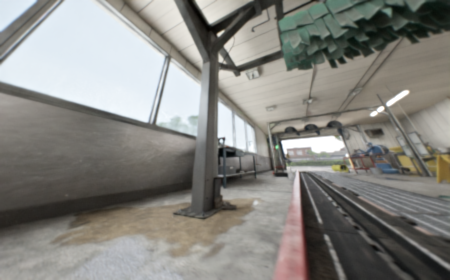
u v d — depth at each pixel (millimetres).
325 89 4279
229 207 1073
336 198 1241
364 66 3302
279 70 3376
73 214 1026
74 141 1184
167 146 2044
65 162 1112
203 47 1603
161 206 1187
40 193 976
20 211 868
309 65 1775
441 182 2203
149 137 1816
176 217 917
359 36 1284
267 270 436
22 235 710
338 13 1272
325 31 1255
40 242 637
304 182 2414
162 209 1101
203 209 986
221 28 1988
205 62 1666
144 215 970
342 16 1241
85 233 716
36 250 573
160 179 1828
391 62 3190
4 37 983
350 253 476
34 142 999
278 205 1139
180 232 704
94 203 1178
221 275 420
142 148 1701
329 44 1386
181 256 514
